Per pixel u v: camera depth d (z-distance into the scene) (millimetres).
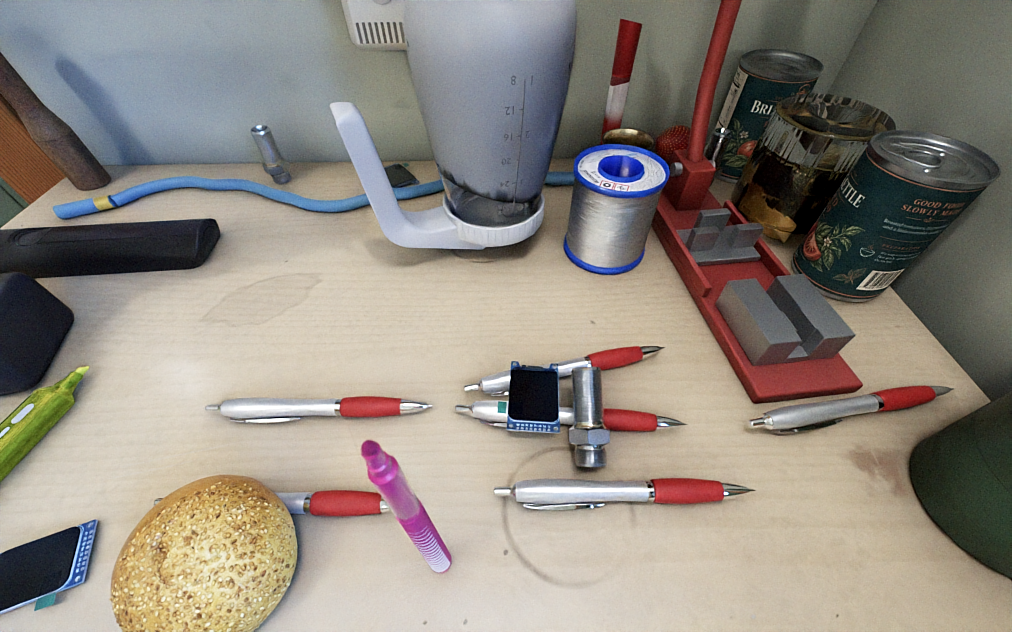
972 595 193
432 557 169
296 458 239
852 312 308
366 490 227
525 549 208
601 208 294
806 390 254
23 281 273
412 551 207
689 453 239
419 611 191
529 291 326
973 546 199
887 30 351
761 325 257
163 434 250
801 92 355
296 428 251
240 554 175
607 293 323
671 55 389
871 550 206
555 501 213
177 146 450
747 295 274
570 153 462
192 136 442
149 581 167
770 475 230
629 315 308
